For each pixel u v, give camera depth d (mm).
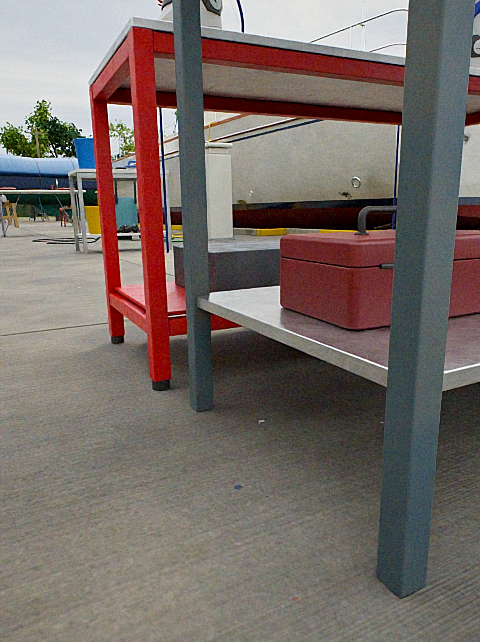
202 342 796
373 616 403
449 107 331
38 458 677
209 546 492
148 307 886
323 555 476
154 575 454
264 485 599
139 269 2927
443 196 345
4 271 2967
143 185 828
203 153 732
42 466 655
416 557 417
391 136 4931
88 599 427
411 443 385
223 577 450
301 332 534
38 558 479
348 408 825
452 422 763
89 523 532
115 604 421
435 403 387
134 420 794
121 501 572
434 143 332
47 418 809
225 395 894
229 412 818
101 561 474
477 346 467
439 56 319
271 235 6522
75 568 465
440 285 362
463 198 5518
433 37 321
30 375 1028
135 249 4554
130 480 616
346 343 487
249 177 6820
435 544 488
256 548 487
